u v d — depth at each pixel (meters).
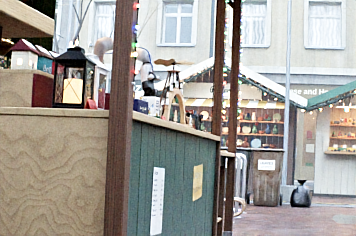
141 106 2.701
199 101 14.314
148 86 3.815
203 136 3.869
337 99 13.614
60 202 2.411
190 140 3.605
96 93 2.650
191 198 3.700
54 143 2.432
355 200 12.787
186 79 14.154
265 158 10.207
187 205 3.583
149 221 2.761
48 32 1.219
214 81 4.582
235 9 5.530
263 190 10.203
